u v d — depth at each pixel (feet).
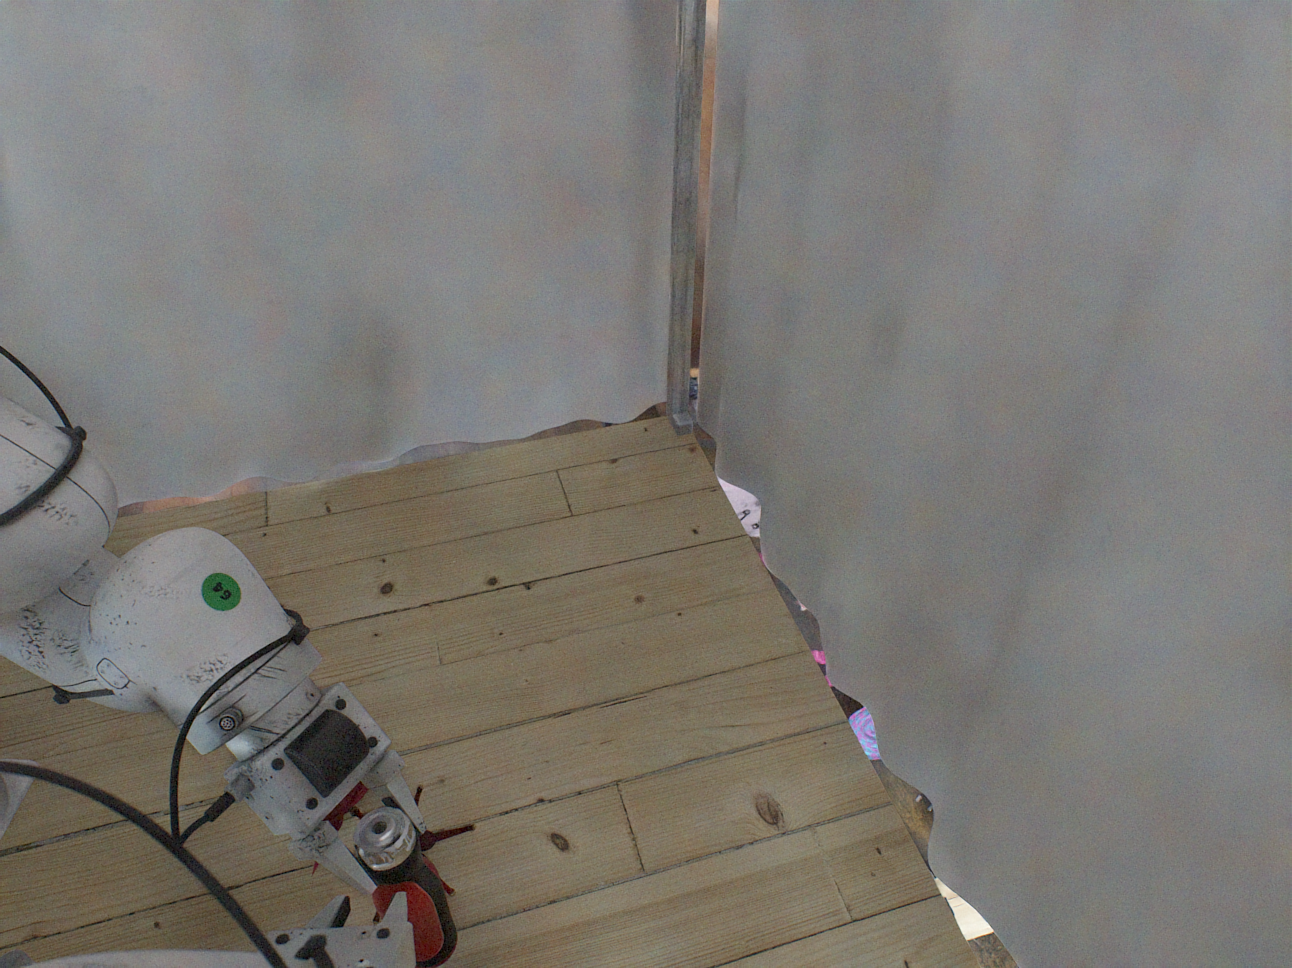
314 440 3.504
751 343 3.155
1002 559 2.081
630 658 3.001
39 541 1.542
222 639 1.673
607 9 2.844
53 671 1.747
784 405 2.871
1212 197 1.321
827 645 2.972
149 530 3.380
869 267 2.338
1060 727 1.945
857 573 2.620
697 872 2.511
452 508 3.471
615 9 2.845
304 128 2.825
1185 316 1.409
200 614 1.662
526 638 3.053
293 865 2.516
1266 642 1.431
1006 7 1.666
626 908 2.442
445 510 3.463
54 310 2.968
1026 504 1.967
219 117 2.730
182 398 3.243
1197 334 1.404
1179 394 1.462
